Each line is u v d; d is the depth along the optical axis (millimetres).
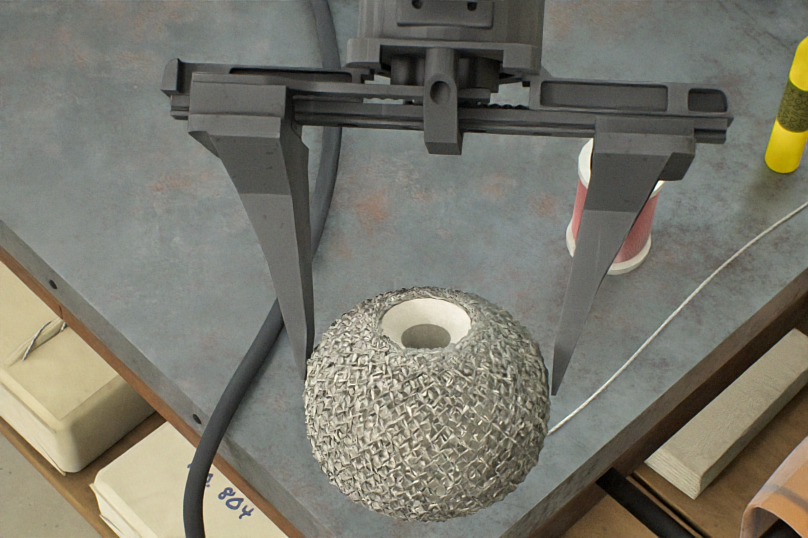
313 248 661
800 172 692
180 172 690
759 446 1254
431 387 505
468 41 514
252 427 625
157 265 665
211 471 1182
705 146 699
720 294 658
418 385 504
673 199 684
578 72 721
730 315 653
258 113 523
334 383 515
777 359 1258
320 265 665
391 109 539
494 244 671
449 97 518
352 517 605
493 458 511
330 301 656
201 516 625
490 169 692
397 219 678
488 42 511
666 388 635
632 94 535
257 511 1165
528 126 535
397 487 515
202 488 617
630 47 729
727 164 694
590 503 769
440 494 515
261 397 632
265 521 1160
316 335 647
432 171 691
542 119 534
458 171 691
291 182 532
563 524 760
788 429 1262
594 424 626
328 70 541
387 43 514
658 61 725
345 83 529
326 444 522
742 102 712
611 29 735
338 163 693
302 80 546
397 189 686
